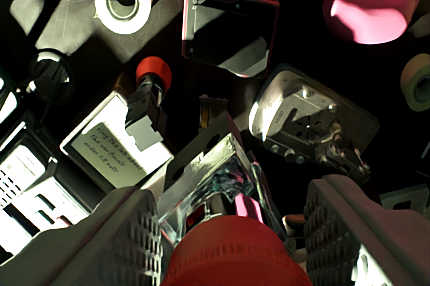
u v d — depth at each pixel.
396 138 0.442
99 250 0.055
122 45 0.374
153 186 0.493
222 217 0.085
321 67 0.387
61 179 0.427
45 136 0.423
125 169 0.444
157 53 0.380
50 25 0.357
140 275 0.077
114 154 0.430
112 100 0.386
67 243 0.055
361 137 0.423
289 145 0.418
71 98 0.412
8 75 0.384
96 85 0.402
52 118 0.428
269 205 0.110
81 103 0.416
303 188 0.494
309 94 0.374
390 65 0.380
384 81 0.393
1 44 0.366
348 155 0.400
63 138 0.413
